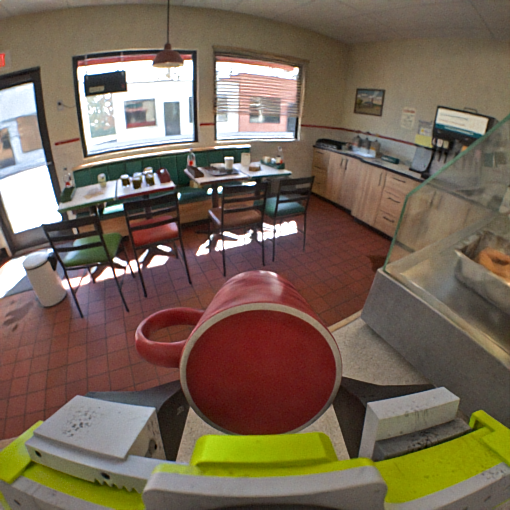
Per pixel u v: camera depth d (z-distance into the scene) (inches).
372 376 17.78
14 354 48.59
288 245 106.95
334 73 128.11
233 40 94.26
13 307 63.03
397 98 109.92
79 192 75.28
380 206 112.38
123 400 3.34
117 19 66.31
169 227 74.71
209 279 84.62
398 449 2.51
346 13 78.02
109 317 66.02
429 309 15.31
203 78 98.91
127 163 99.18
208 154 116.76
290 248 104.86
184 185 121.04
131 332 62.35
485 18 45.72
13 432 32.10
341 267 94.33
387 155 127.48
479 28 53.74
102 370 51.07
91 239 66.81
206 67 96.54
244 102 113.33
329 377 4.41
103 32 66.77
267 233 115.66
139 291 76.98
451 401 2.79
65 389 44.64
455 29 62.65
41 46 56.51
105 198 68.55
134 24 70.96
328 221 131.45
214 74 98.75
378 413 2.90
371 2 63.23
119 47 73.79
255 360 4.35
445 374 14.60
